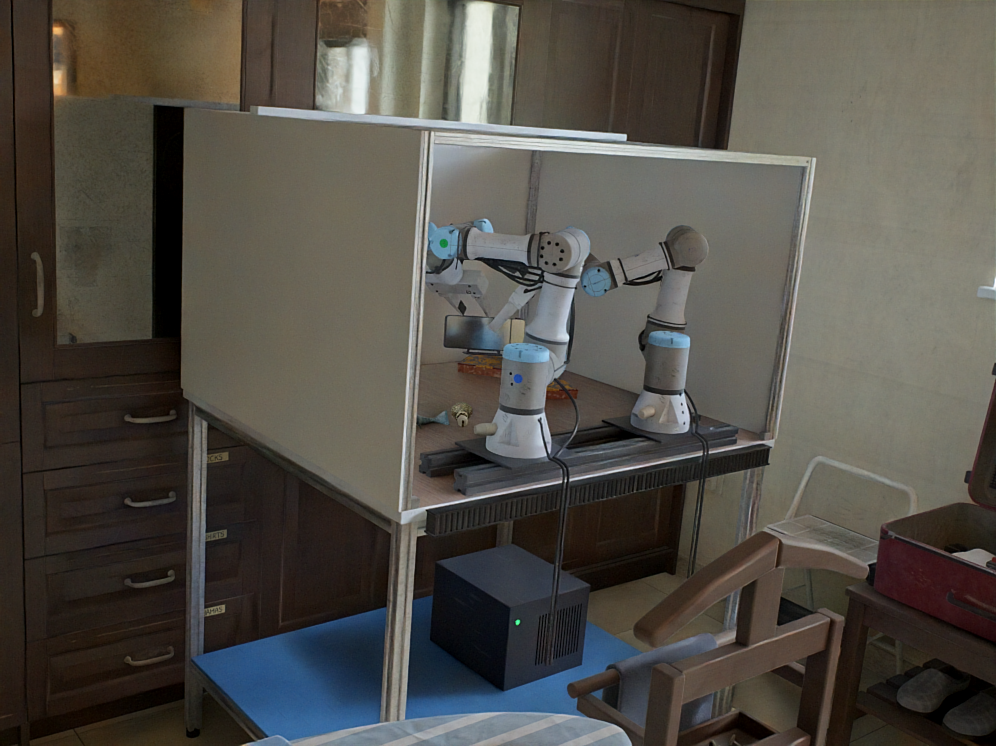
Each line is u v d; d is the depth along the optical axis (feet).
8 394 8.006
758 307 8.394
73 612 8.705
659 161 9.059
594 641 9.768
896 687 9.796
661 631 4.359
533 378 6.837
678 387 7.733
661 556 13.076
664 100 11.608
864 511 11.223
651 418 7.723
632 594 12.659
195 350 8.224
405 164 5.868
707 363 8.836
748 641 4.795
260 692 8.483
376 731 4.106
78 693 8.875
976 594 8.344
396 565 6.367
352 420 6.519
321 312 6.701
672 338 7.660
